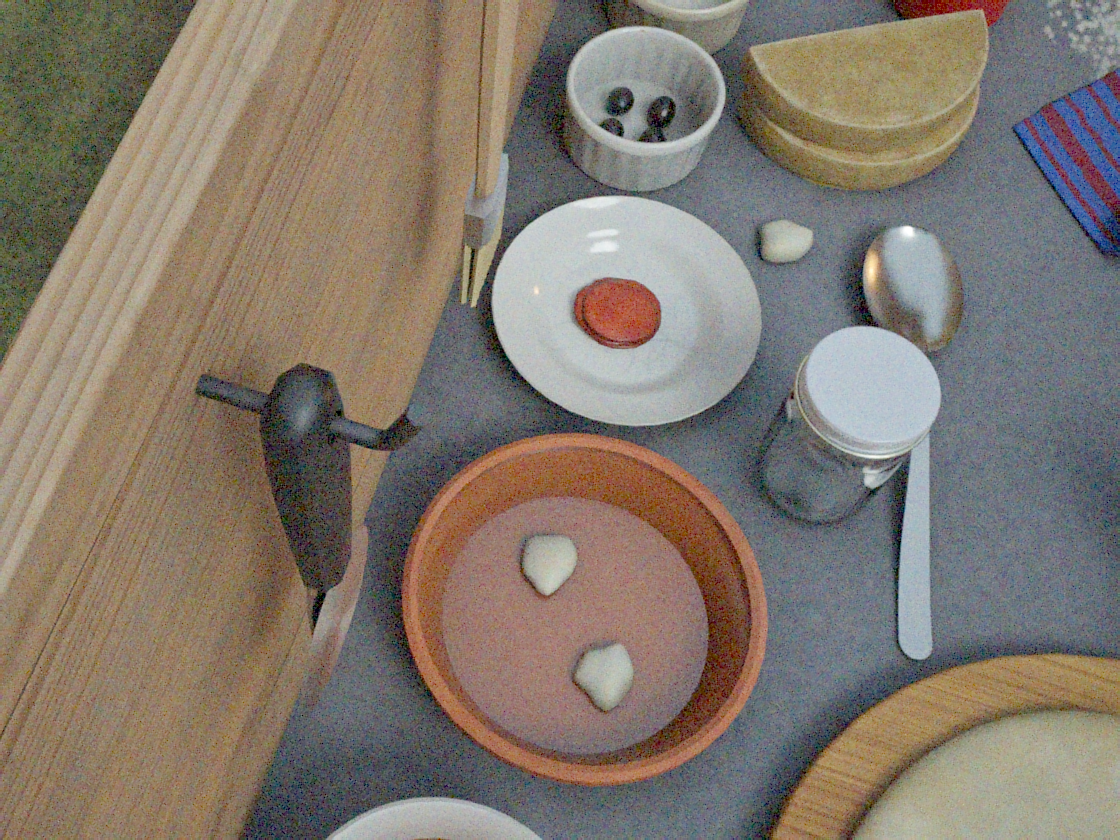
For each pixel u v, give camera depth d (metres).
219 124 0.312
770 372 0.752
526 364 0.736
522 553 0.691
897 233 0.781
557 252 0.775
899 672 0.670
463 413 0.744
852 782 0.628
